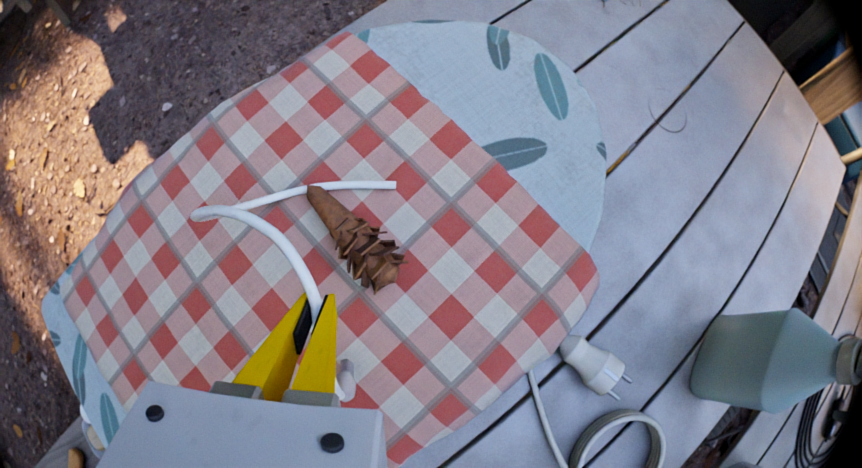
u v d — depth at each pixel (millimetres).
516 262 300
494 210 307
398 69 333
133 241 304
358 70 330
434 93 329
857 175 829
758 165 401
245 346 289
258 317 295
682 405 350
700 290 373
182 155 316
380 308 295
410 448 276
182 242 305
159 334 290
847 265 392
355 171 314
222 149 314
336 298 296
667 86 419
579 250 299
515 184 311
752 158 402
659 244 383
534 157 318
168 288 298
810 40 943
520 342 289
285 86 324
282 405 110
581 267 297
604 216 389
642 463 340
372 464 93
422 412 277
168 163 314
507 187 311
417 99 326
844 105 392
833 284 388
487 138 321
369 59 330
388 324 293
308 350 159
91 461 601
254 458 92
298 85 325
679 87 419
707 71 425
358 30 430
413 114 322
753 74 428
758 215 388
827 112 440
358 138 318
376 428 105
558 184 314
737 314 335
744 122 412
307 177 314
